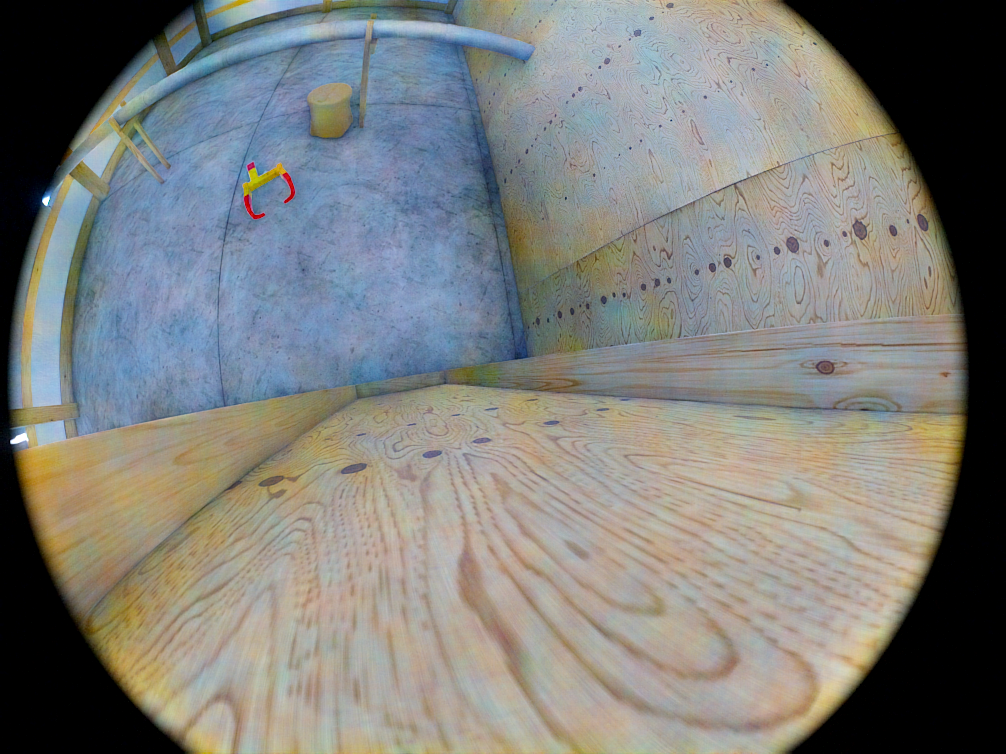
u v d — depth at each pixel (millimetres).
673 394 328
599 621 60
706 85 326
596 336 1284
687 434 202
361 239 1540
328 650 50
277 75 966
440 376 1715
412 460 269
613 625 57
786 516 63
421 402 829
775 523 64
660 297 893
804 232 313
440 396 939
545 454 235
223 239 1134
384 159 1553
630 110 665
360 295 1556
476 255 1837
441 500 173
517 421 386
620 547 96
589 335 1331
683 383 310
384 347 1621
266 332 1328
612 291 1124
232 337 1228
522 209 1645
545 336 1713
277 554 102
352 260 1526
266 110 1053
